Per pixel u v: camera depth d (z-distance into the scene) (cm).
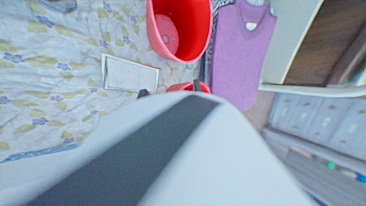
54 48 16.6
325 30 41.3
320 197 174.6
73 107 18.9
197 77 31.5
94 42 18.1
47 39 16.2
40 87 17.0
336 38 40.2
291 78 47.8
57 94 17.8
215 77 24.7
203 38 18.9
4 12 14.8
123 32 19.5
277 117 226.2
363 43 36.9
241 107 35.0
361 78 40.0
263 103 205.8
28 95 16.9
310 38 43.4
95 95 19.7
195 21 19.5
